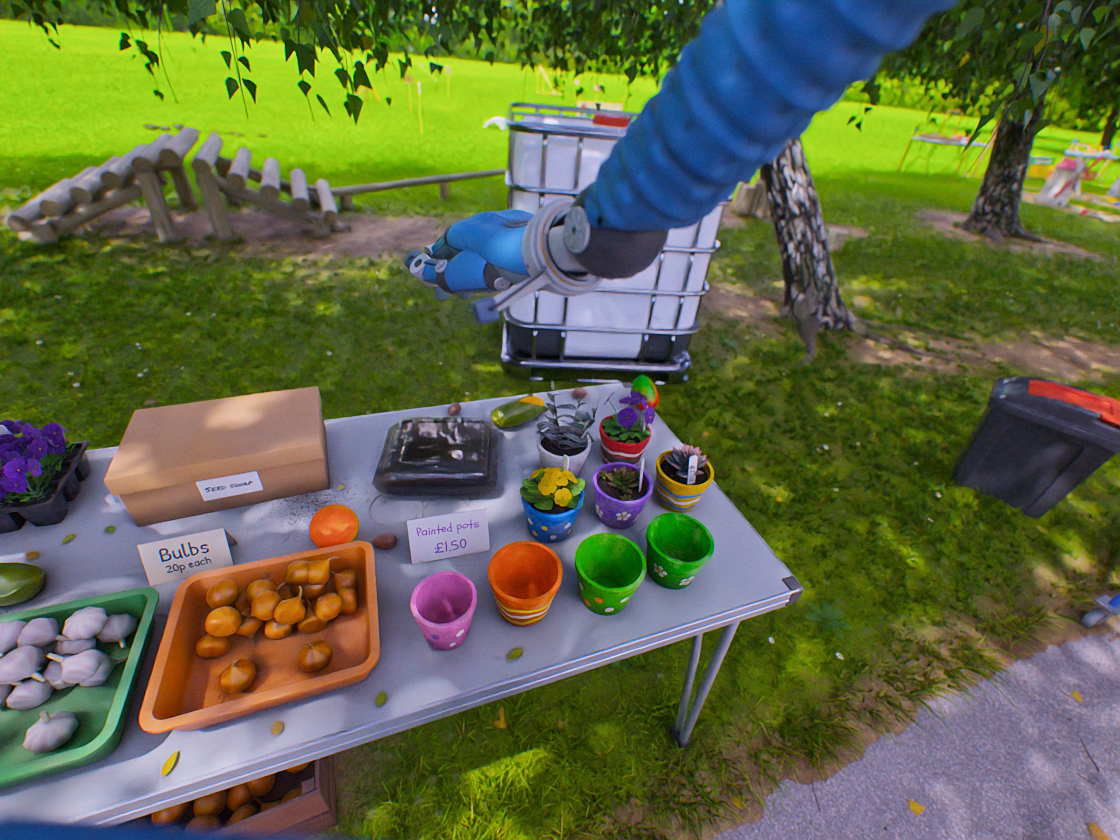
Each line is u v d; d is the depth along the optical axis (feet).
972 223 21.610
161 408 3.040
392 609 2.489
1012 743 4.399
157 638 2.278
